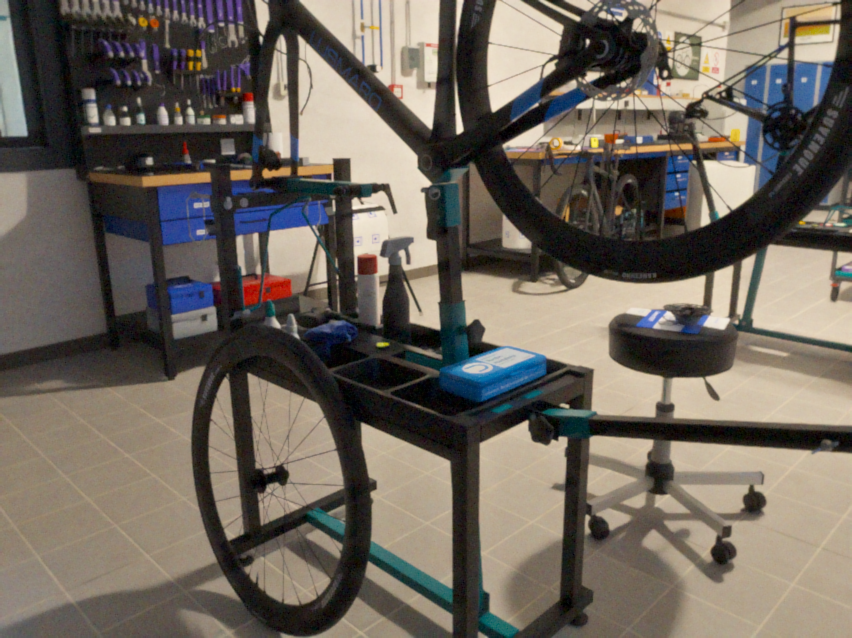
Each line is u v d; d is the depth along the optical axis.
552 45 5.749
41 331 3.358
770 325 3.806
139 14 3.373
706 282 3.454
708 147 6.422
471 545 1.195
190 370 3.233
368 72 1.399
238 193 3.153
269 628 1.551
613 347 1.872
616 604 1.612
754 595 1.632
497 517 1.982
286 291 3.486
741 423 0.995
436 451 1.198
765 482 2.146
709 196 3.533
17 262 3.229
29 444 2.484
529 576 1.719
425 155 1.272
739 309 4.142
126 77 3.200
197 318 3.169
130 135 3.459
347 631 1.539
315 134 4.269
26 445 2.476
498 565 1.764
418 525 1.948
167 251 3.737
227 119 3.719
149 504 2.075
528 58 5.562
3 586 1.702
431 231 1.305
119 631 1.545
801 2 8.771
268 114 3.860
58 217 3.320
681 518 1.959
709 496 2.072
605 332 3.725
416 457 2.350
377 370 1.479
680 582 1.685
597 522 1.861
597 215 4.876
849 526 1.902
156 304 3.165
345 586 1.335
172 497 2.114
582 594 1.544
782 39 9.006
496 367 1.282
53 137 3.231
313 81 4.190
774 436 0.950
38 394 2.960
